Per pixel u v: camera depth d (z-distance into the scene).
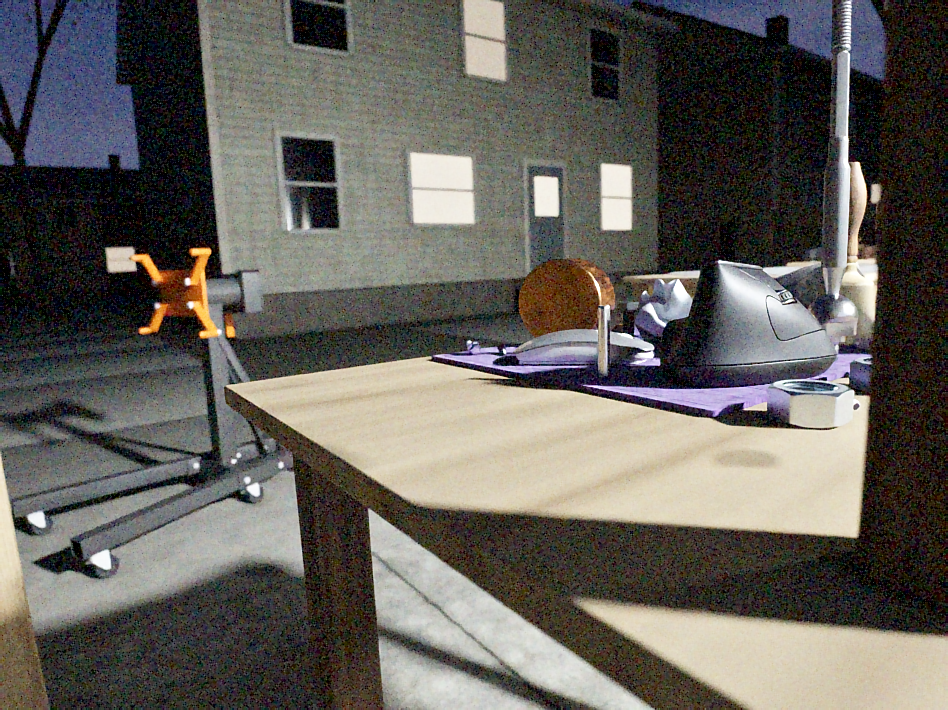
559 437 0.290
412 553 1.798
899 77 0.129
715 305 0.353
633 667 0.133
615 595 0.151
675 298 0.516
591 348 0.453
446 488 0.230
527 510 0.206
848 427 0.284
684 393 0.353
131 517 1.783
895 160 0.132
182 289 2.119
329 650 0.454
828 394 0.279
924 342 0.132
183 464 2.323
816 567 0.159
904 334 0.135
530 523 0.195
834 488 0.211
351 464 0.263
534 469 0.247
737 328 0.354
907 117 0.129
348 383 0.452
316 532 0.439
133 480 2.198
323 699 0.482
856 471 0.226
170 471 2.290
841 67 0.400
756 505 0.201
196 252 1.935
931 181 0.127
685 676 0.121
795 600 0.144
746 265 0.372
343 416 0.350
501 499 0.217
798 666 0.120
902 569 0.141
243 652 1.347
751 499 0.206
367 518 0.461
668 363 0.376
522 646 1.333
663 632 0.135
